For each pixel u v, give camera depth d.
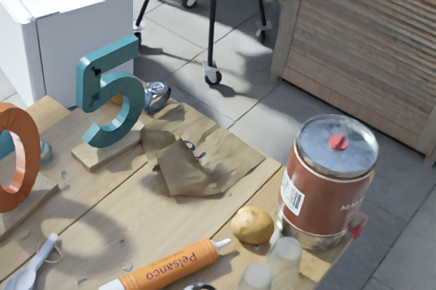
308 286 1.193
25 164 1.203
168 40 2.962
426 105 2.342
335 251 1.255
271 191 1.352
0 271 1.163
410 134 2.454
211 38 2.607
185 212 1.293
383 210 2.335
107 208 1.285
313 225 1.183
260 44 2.997
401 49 2.275
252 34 3.049
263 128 2.593
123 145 1.388
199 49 2.932
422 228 2.291
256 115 2.645
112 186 1.326
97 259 1.198
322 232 1.194
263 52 2.955
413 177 2.466
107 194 1.313
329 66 2.526
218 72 2.708
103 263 1.192
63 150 1.387
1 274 1.158
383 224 2.289
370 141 1.144
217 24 3.084
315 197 1.128
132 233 1.246
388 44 2.296
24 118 1.132
